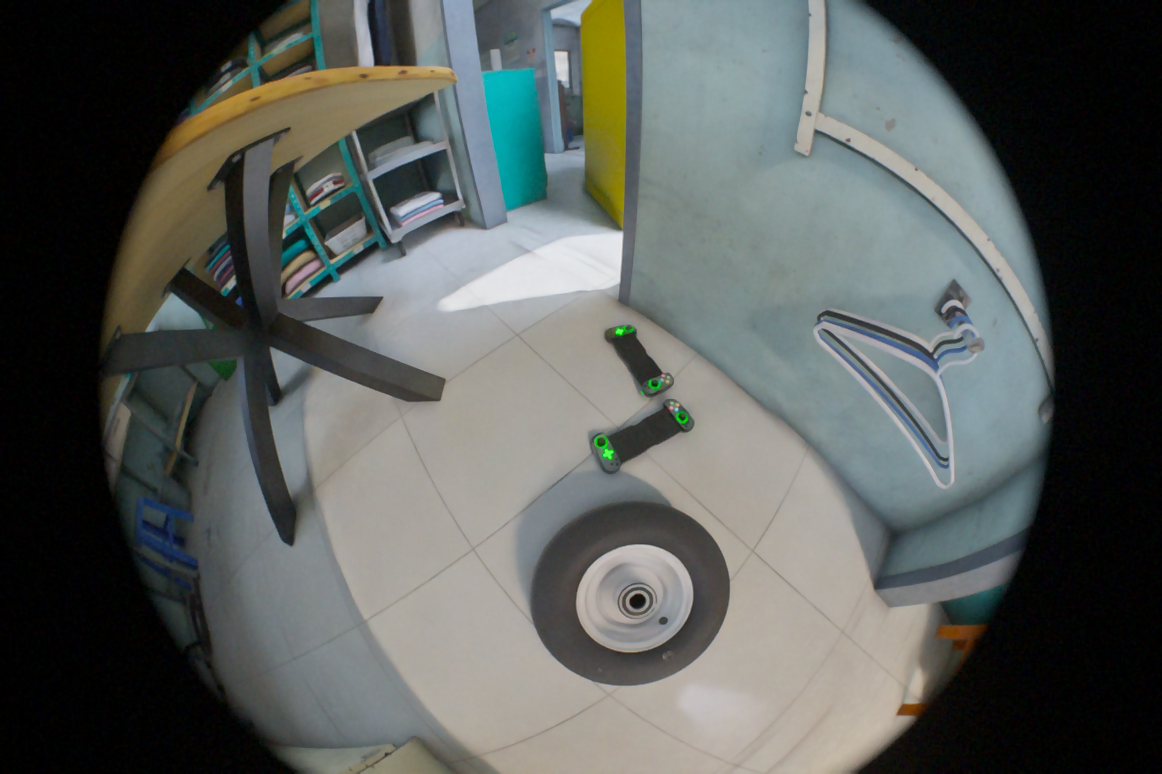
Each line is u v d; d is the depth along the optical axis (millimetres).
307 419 638
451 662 308
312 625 277
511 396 653
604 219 1221
